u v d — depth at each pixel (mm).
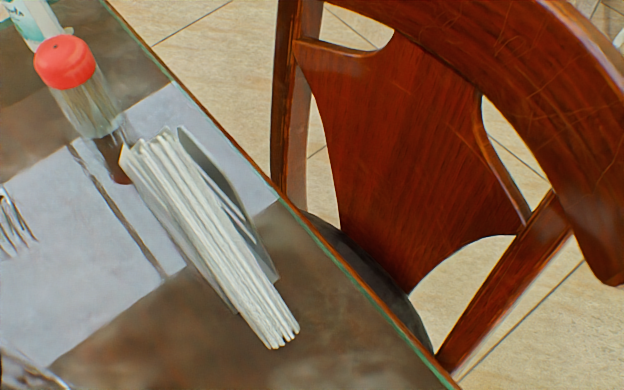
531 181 1288
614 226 314
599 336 1097
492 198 451
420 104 486
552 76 351
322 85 554
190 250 316
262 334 328
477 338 541
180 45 1577
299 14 510
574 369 1067
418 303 1150
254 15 1625
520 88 379
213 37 1587
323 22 1596
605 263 321
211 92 1479
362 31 1569
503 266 458
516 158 1322
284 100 595
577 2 1463
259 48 1555
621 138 307
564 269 1172
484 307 505
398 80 490
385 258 698
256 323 315
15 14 426
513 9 362
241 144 1385
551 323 1115
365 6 457
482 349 1095
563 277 1163
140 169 284
